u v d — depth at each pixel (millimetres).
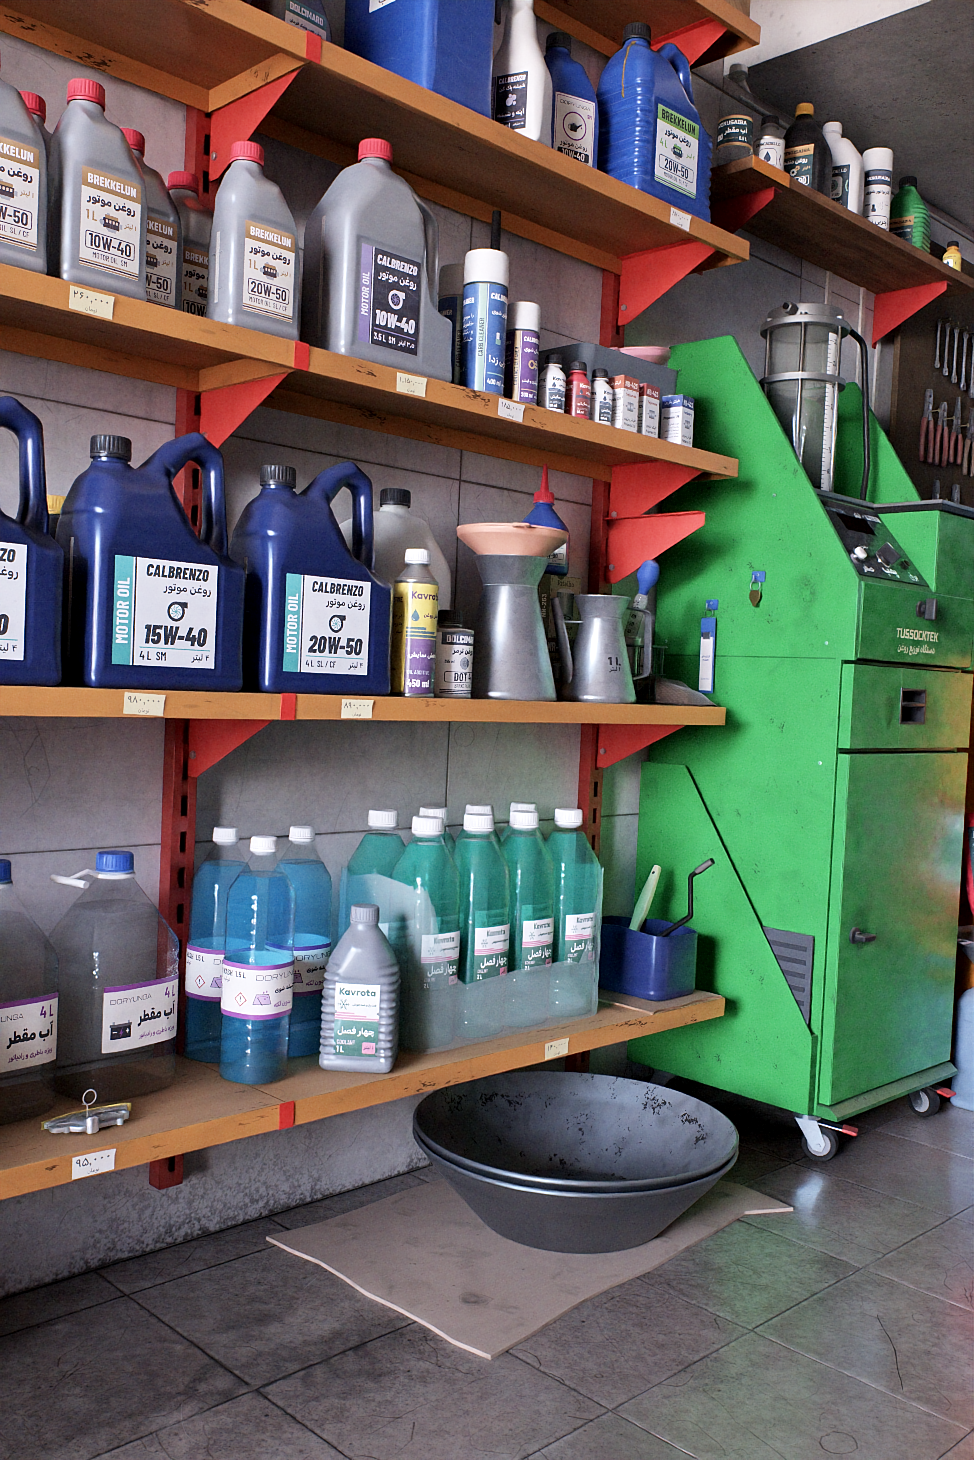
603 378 2025
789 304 2454
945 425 3230
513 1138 2156
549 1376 1551
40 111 1463
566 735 2381
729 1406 1501
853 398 2718
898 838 2368
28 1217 1695
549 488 2310
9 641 1369
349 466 1728
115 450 1481
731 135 2437
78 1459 1346
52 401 1654
